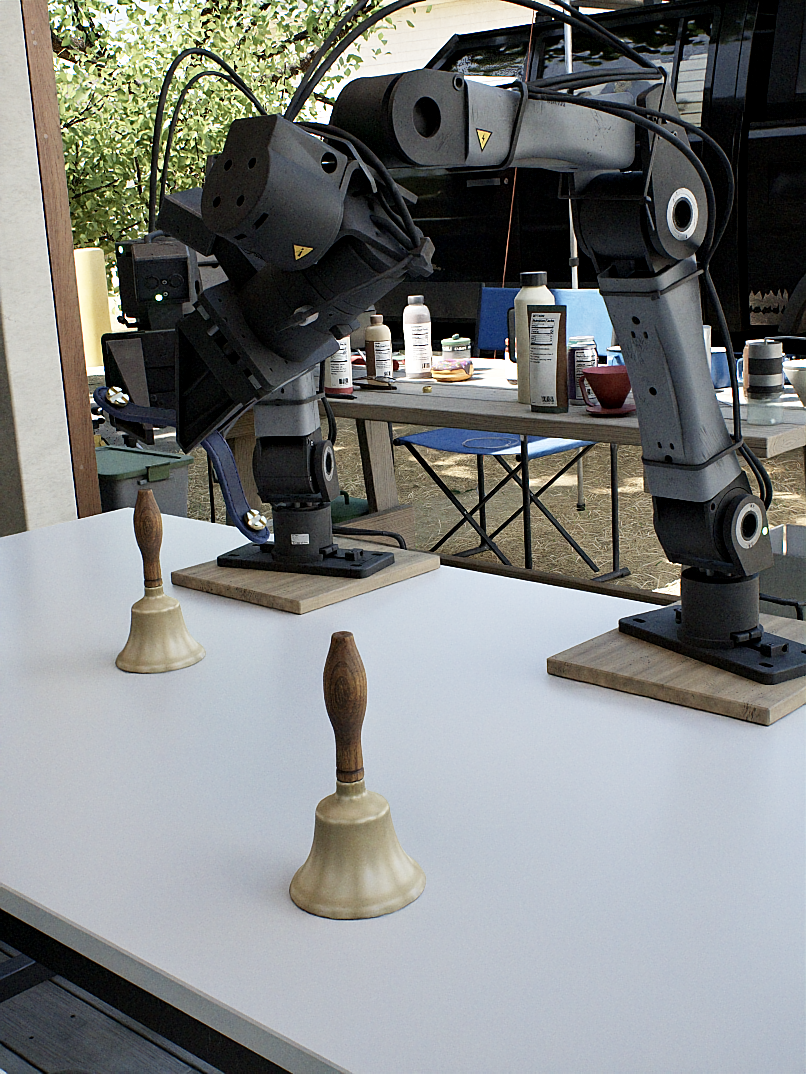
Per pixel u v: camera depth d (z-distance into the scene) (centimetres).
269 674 124.9
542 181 659.0
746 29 588.3
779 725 106.9
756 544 115.4
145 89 1339.9
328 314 87.1
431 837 91.6
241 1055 75.5
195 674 126.0
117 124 1234.4
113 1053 204.7
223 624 140.4
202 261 130.1
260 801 98.6
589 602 140.9
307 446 148.3
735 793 95.6
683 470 112.0
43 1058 204.4
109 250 1318.5
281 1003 73.7
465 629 134.5
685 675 114.5
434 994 73.7
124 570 163.5
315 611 143.1
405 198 86.5
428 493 574.4
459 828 92.7
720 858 86.6
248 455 366.6
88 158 1280.3
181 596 151.3
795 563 253.2
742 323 607.0
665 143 100.5
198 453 697.8
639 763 101.4
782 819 91.4
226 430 103.1
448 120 87.5
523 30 669.4
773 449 249.2
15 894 87.5
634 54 97.6
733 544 113.1
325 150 81.8
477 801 96.6
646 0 647.2
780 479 564.5
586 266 651.9
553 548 477.0
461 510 427.6
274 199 79.0
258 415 148.2
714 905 81.1
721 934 78.0
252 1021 72.4
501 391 320.7
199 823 95.6
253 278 89.2
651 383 109.7
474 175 687.7
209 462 392.1
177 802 99.2
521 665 123.5
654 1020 70.4
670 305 105.3
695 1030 69.3
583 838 90.3
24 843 94.1
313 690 120.2
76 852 92.4
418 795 98.1
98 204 1269.6
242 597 147.8
